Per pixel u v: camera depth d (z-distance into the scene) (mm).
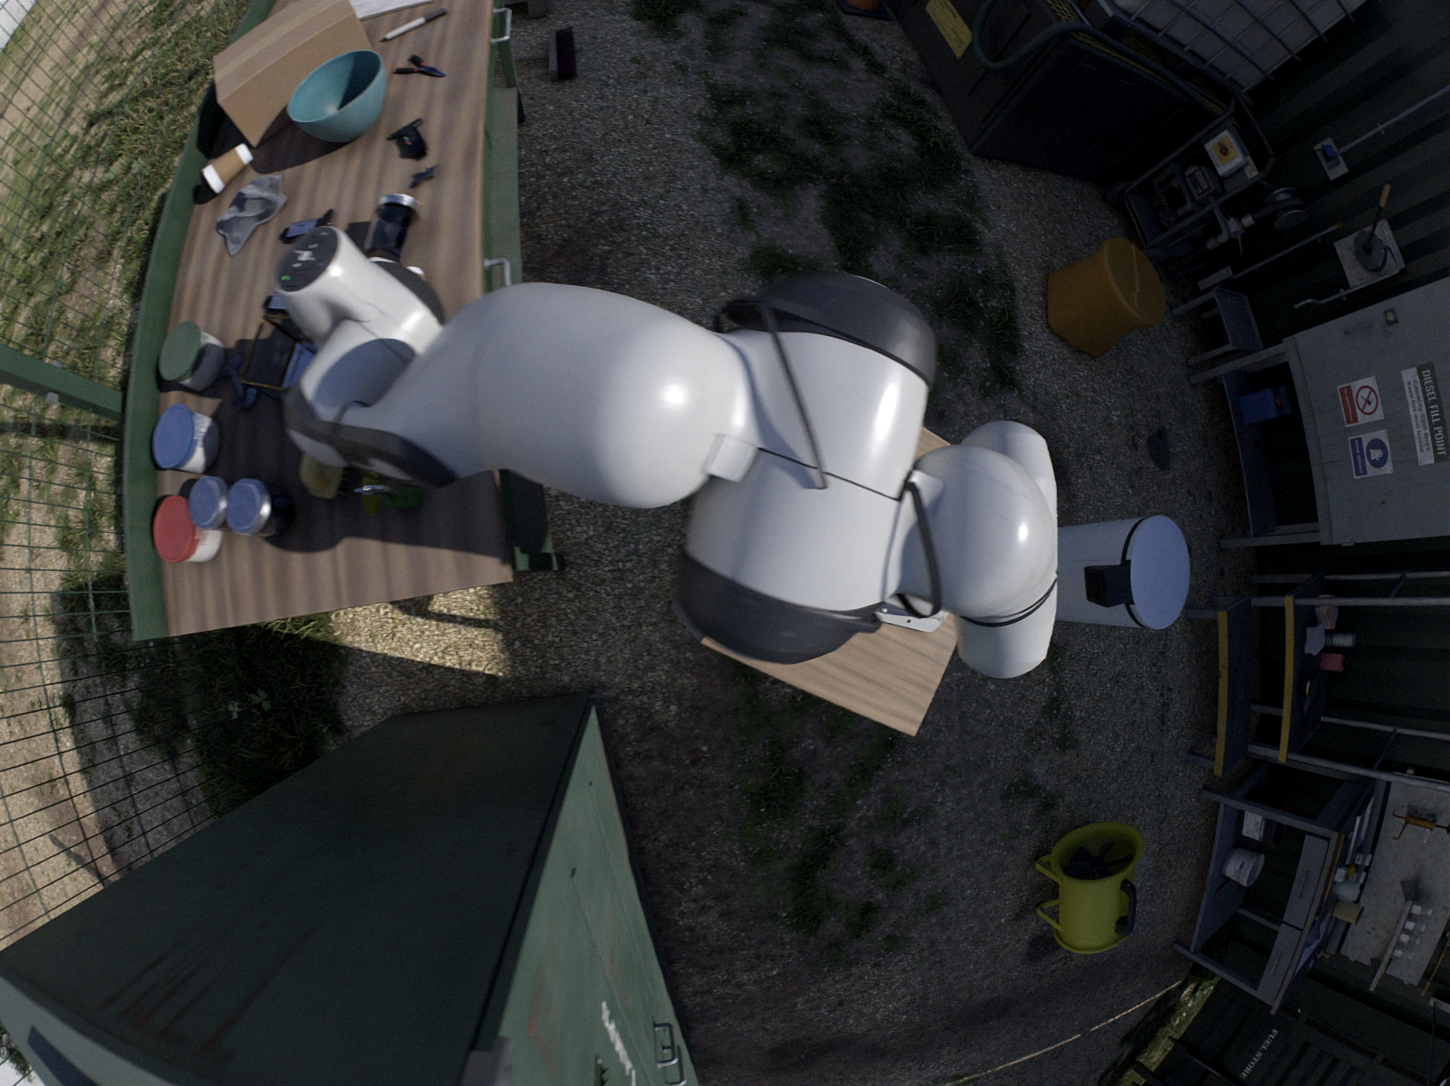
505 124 1418
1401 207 657
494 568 691
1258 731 1928
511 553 879
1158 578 1153
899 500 292
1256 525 1732
